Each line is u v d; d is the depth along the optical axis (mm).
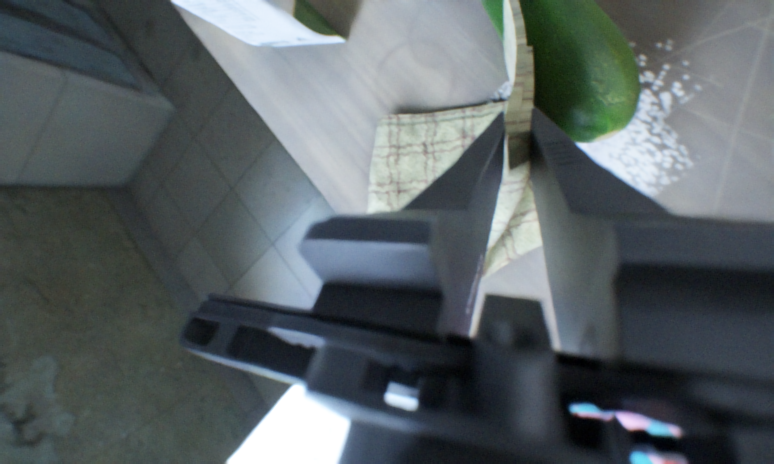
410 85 248
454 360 52
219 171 1368
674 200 195
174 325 1306
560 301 82
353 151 269
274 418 369
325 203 1191
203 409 1177
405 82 249
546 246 93
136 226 1479
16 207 1176
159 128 1435
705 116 187
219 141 1354
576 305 67
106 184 1491
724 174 186
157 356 1184
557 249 79
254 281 1340
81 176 1372
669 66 191
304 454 358
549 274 92
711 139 187
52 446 854
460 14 231
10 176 1180
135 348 1149
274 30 221
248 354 83
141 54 1486
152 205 1532
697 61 187
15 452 803
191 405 1157
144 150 1478
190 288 1467
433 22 238
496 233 152
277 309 86
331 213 1185
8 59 938
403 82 250
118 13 1522
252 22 210
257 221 1312
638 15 195
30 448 825
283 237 1271
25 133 1098
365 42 259
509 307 54
